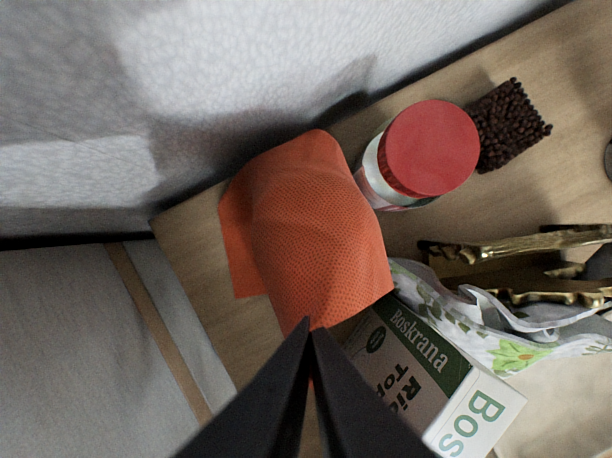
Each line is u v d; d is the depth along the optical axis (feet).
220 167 0.813
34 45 0.258
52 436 0.476
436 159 0.521
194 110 0.479
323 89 0.649
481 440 0.386
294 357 0.224
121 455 0.571
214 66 0.400
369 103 0.922
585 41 0.803
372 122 0.810
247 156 0.836
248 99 0.530
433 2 0.521
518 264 0.802
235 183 0.764
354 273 0.359
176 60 0.356
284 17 0.375
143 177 0.630
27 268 0.574
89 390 0.573
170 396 0.779
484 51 0.804
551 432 0.820
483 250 0.542
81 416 0.535
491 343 0.604
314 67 0.536
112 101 0.369
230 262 0.819
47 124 0.353
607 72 0.806
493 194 0.817
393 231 0.820
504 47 0.804
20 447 0.430
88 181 0.531
